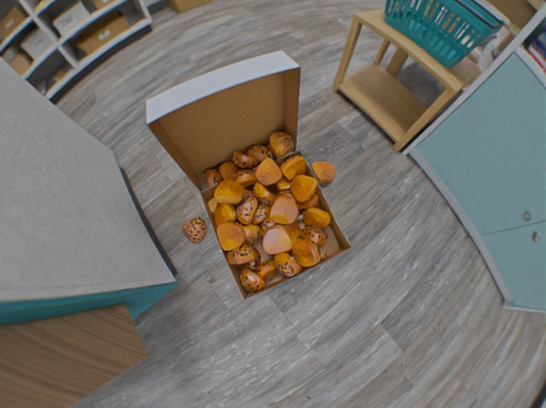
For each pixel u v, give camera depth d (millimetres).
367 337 619
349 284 667
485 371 543
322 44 974
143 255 490
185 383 559
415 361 587
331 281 669
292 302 650
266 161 651
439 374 564
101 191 457
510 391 481
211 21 1046
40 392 84
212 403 543
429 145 644
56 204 262
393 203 741
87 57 861
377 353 602
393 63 848
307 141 796
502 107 327
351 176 763
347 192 747
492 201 509
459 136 509
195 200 728
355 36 561
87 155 465
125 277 360
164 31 1034
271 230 572
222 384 567
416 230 716
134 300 398
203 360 588
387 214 730
